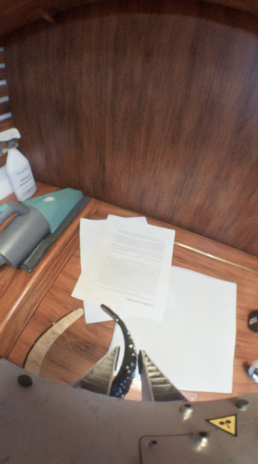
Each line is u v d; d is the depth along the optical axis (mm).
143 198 515
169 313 354
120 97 318
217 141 315
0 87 326
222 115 271
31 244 368
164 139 361
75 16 168
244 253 491
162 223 540
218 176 373
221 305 370
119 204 571
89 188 568
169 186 450
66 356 274
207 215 467
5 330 270
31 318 312
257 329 305
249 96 217
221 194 403
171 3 120
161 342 310
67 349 284
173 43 194
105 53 243
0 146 377
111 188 533
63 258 423
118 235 489
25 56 260
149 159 414
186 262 452
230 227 461
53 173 577
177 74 243
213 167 362
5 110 397
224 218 449
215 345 305
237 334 323
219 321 343
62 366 259
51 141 472
